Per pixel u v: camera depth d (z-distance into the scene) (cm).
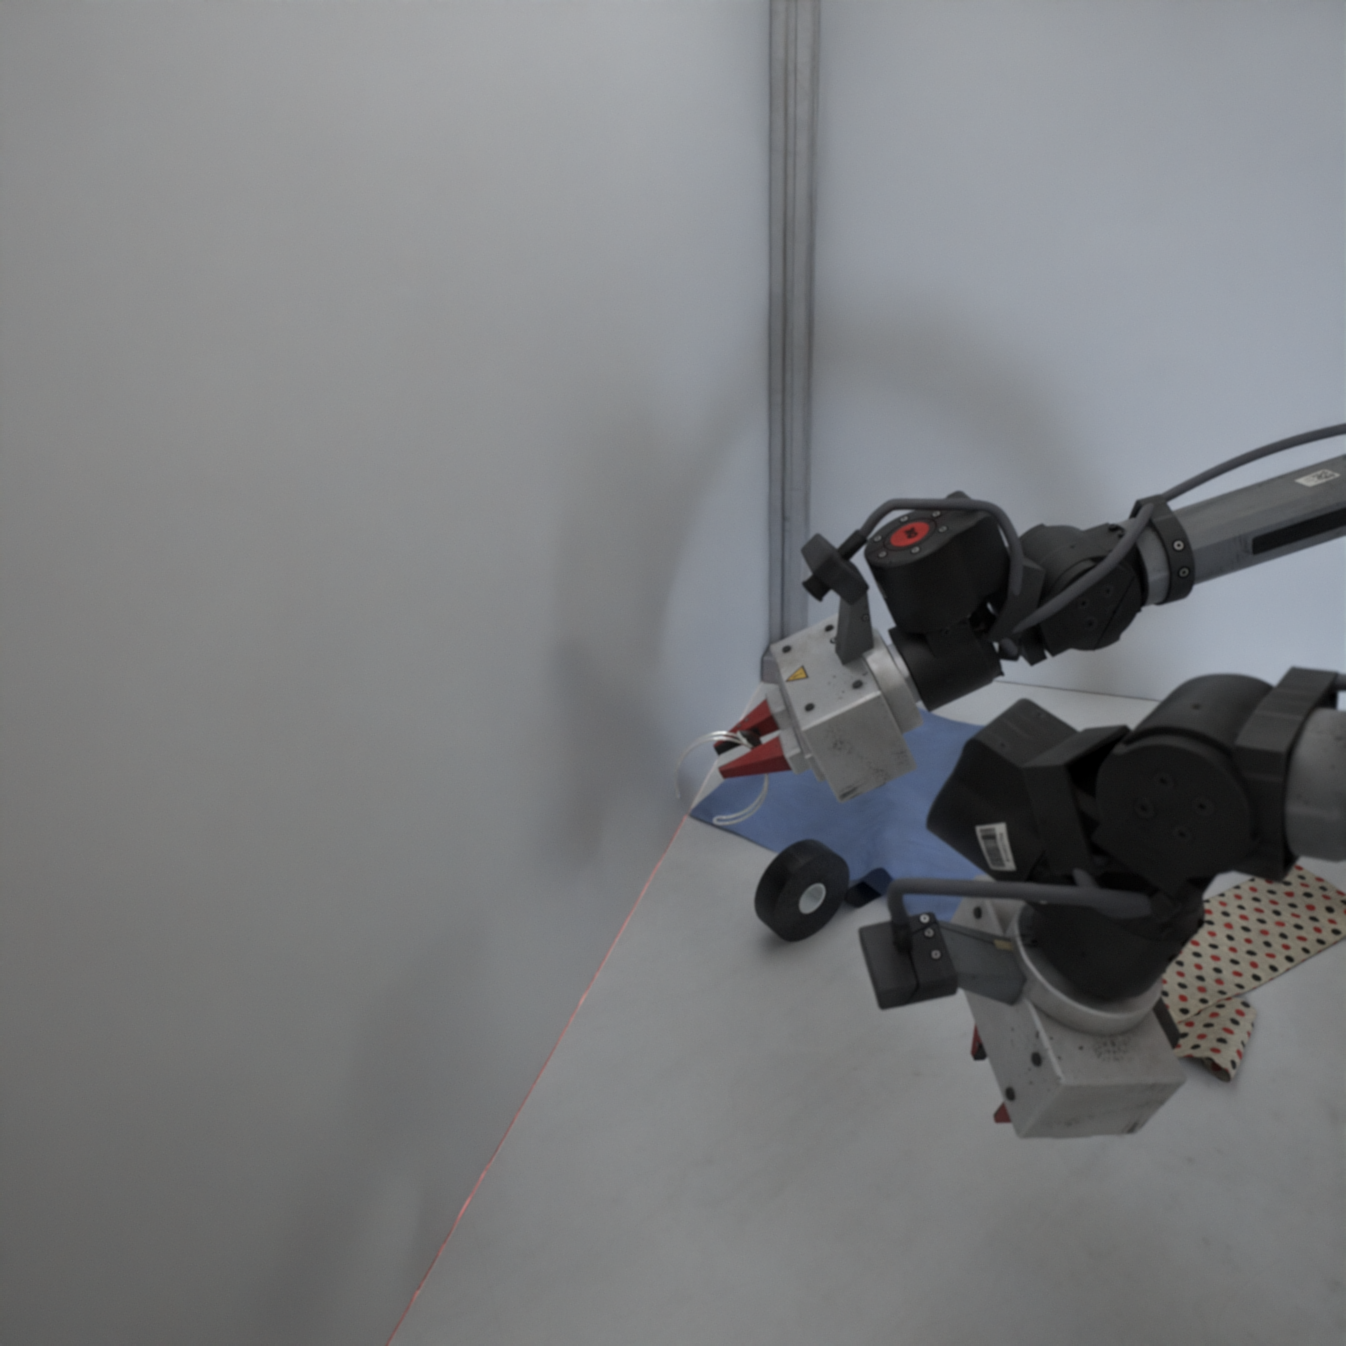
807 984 82.6
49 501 32.5
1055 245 100.8
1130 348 102.7
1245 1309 59.2
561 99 60.7
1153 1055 45.8
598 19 63.8
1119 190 96.9
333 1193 52.4
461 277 53.0
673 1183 67.8
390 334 48.0
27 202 30.6
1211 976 81.2
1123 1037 46.2
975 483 114.2
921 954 45.7
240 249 38.7
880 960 45.9
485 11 52.1
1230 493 63.8
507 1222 65.9
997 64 95.5
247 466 40.4
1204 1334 58.1
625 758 84.8
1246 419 102.2
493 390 57.5
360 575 48.1
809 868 83.6
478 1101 66.9
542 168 59.6
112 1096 38.0
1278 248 94.8
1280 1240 62.7
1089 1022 45.5
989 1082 73.6
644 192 73.9
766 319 108.5
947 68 97.0
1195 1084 72.7
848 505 120.4
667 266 79.9
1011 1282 61.1
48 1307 36.4
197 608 38.9
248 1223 46.3
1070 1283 60.9
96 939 36.4
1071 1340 58.2
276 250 40.5
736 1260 63.0
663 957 86.0
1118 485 109.2
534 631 66.1
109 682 35.6
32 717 32.9
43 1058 34.9
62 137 31.4
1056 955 45.6
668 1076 75.3
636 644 83.9
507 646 62.8
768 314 108.9
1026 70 95.0
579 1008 81.4
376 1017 54.2
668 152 77.2
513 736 65.1
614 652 79.6
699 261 86.7
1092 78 93.6
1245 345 99.3
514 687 64.4
